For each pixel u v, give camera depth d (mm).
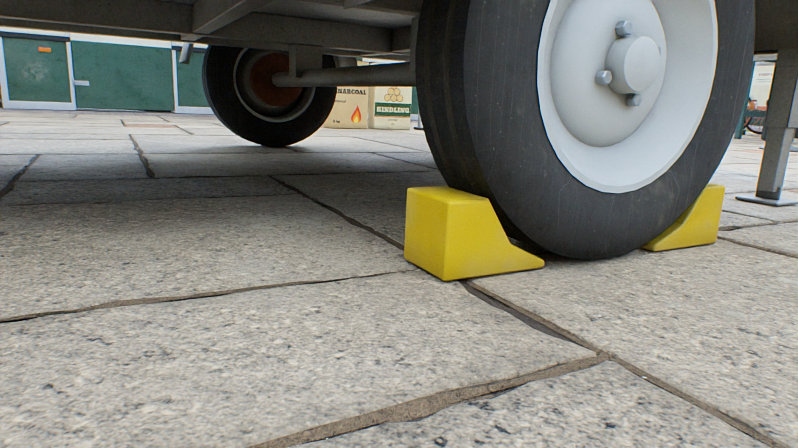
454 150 687
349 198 1222
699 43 812
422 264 717
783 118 1367
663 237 875
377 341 505
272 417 377
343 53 2277
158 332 502
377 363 462
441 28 648
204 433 356
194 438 350
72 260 698
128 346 472
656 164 814
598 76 725
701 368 483
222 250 775
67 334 489
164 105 5231
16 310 537
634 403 417
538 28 643
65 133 2547
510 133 645
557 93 730
